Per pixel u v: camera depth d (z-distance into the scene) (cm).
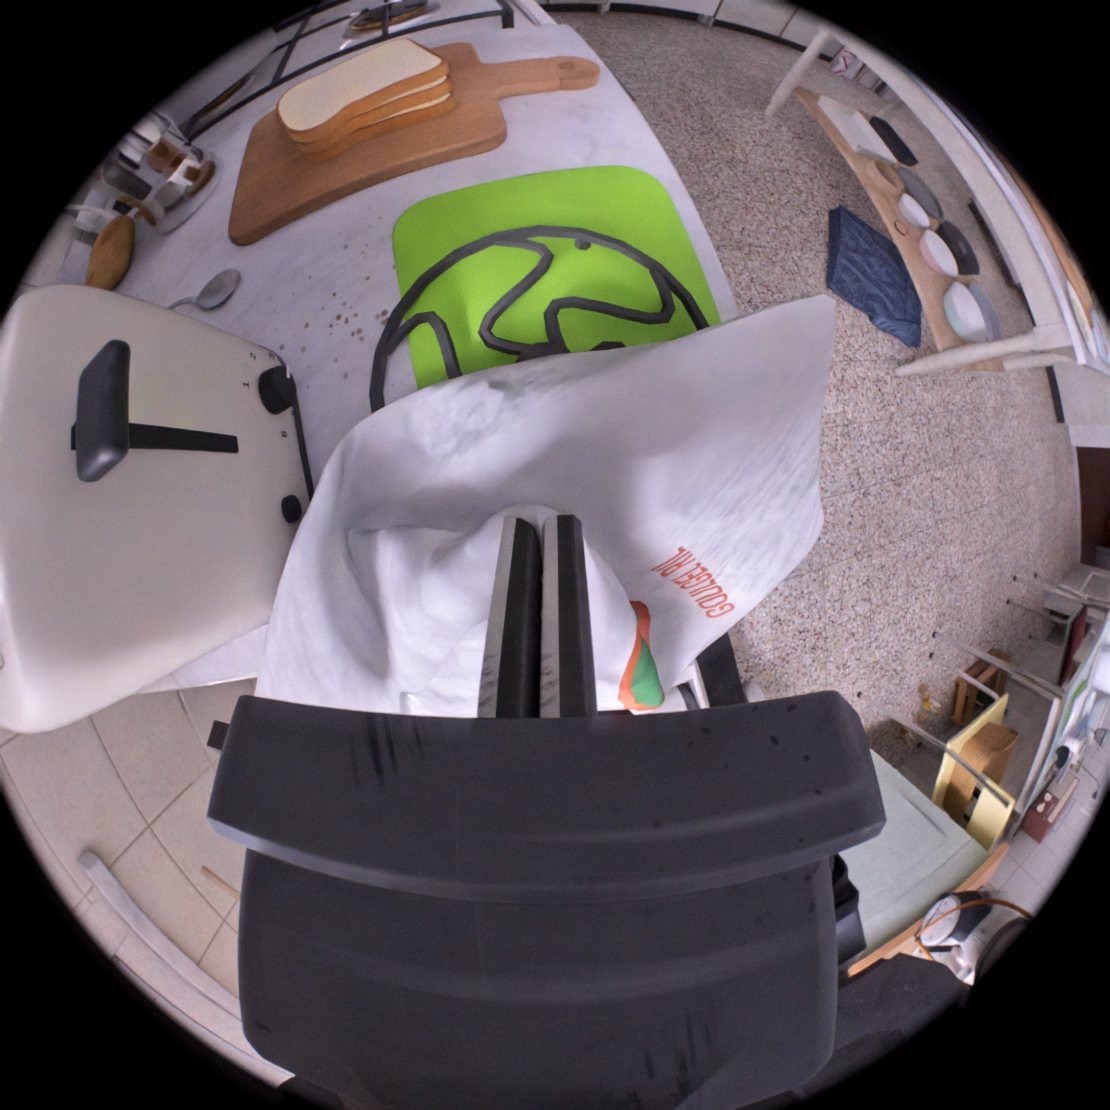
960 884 39.6
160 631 9.5
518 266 20.0
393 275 20.1
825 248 98.7
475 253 19.8
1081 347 22.8
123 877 14.3
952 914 19.4
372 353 20.7
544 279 20.2
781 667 117.3
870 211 94.9
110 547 7.3
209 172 15.1
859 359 104.7
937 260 74.2
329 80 11.8
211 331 12.9
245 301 19.6
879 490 110.7
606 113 18.3
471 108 16.6
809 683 118.7
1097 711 43.5
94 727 20.5
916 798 75.8
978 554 115.8
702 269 20.5
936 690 123.3
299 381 20.7
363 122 14.9
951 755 72.9
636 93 87.3
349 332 20.5
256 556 15.2
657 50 80.3
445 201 19.1
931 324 80.8
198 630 11.8
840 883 22.1
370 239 19.6
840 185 93.4
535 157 19.0
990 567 117.0
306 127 12.8
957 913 18.6
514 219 19.5
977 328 73.4
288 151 16.2
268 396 16.3
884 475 110.1
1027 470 111.7
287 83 16.5
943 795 78.3
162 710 31.9
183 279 18.7
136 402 8.4
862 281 92.6
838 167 91.5
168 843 23.7
